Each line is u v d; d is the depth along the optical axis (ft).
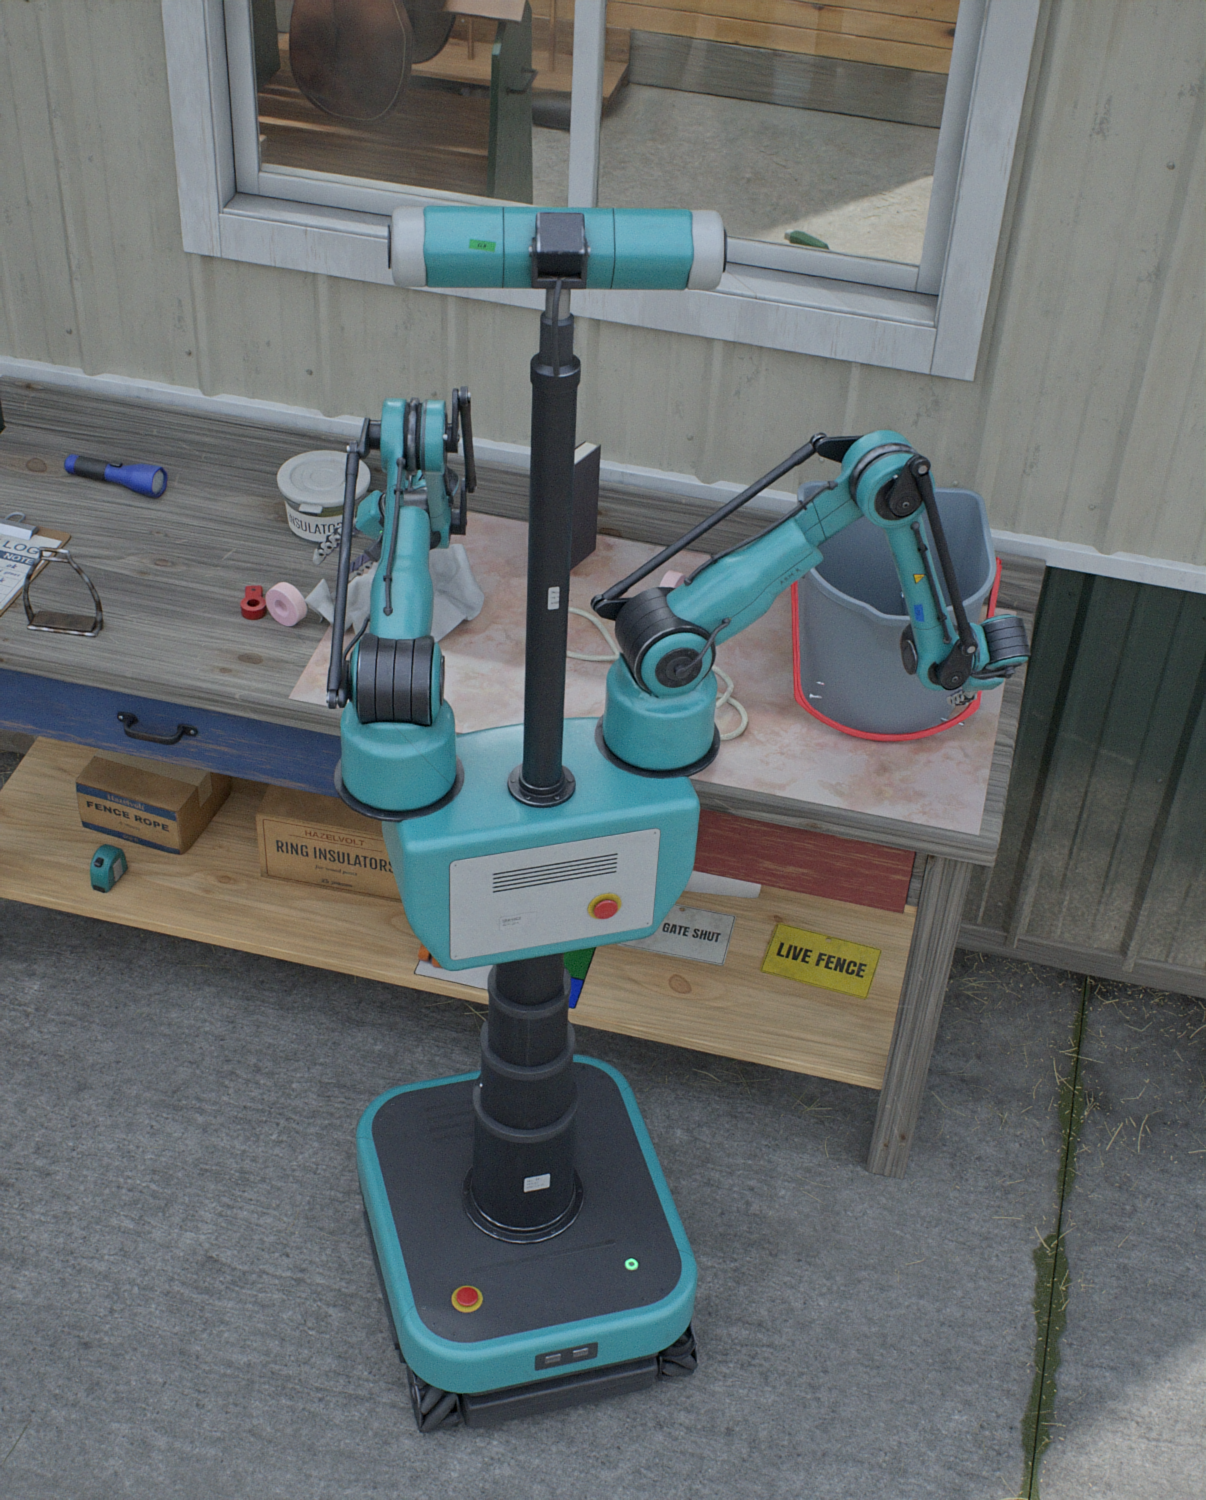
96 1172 12.219
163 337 12.415
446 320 11.814
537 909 9.339
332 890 12.978
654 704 9.145
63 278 12.333
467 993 12.421
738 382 11.669
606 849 9.213
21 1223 11.930
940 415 11.481
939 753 10.965
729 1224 12.136
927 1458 11.062
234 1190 12.168
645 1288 10.846
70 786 13.578
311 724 11.080
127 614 11.559
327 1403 11.160
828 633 10.755
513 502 12.316
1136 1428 11.242
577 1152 11.483
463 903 9.189
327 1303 11.625
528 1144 10.580
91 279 12.274
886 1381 11.401
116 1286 11.646
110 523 12.185
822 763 10.868
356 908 12.872
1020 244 10.690
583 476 11.687
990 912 13.681
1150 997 13.600
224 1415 11.080
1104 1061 13.177
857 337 11.228
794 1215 12.202
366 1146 11.461
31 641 11.349
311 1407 11.138
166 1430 10.998
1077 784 12.850
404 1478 10.853
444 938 9.304
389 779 8.931
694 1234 12.074
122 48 11.298
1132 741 12.547
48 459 12.648
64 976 13.345
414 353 12.057
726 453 11.978
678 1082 12.912
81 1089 12.672
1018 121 10.277
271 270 11.951
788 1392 11.326
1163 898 13.251
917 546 9.090
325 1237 11.952
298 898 12.915
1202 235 10.489
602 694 11.209
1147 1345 11.634
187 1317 11.518
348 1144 12.452
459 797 9.151
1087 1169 12.537
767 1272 11.900
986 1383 11.415
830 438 8.967
